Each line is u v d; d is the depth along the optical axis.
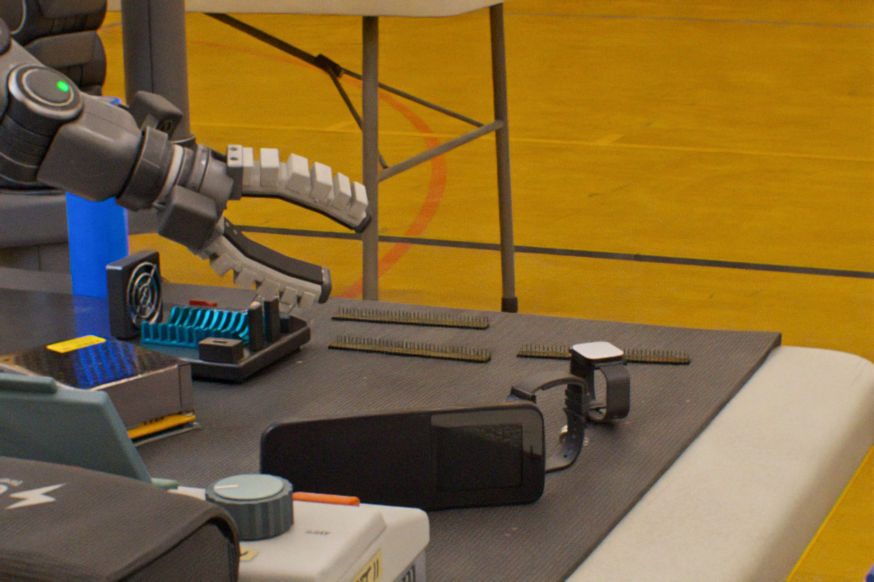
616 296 4.224
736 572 0.866
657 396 1.096
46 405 0.747
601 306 4.148
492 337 1.219
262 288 1.108
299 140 6.131
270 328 1.165
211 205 1.055
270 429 0.907
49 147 1.046
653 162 5.656
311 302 1.116
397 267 4.519
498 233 4.827
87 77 1.542
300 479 0.916
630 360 1.160
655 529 0.914
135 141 1.060
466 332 1.232
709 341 1.197
